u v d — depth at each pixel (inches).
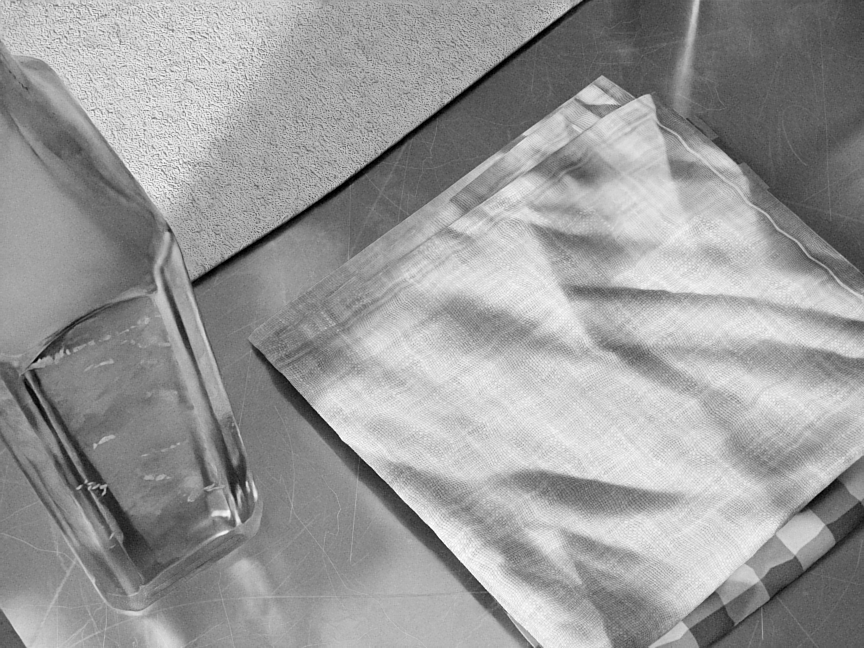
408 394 19.62
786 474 18.76
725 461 19.07
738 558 18.26
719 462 19.07
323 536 19.17
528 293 20.26
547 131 21.60
